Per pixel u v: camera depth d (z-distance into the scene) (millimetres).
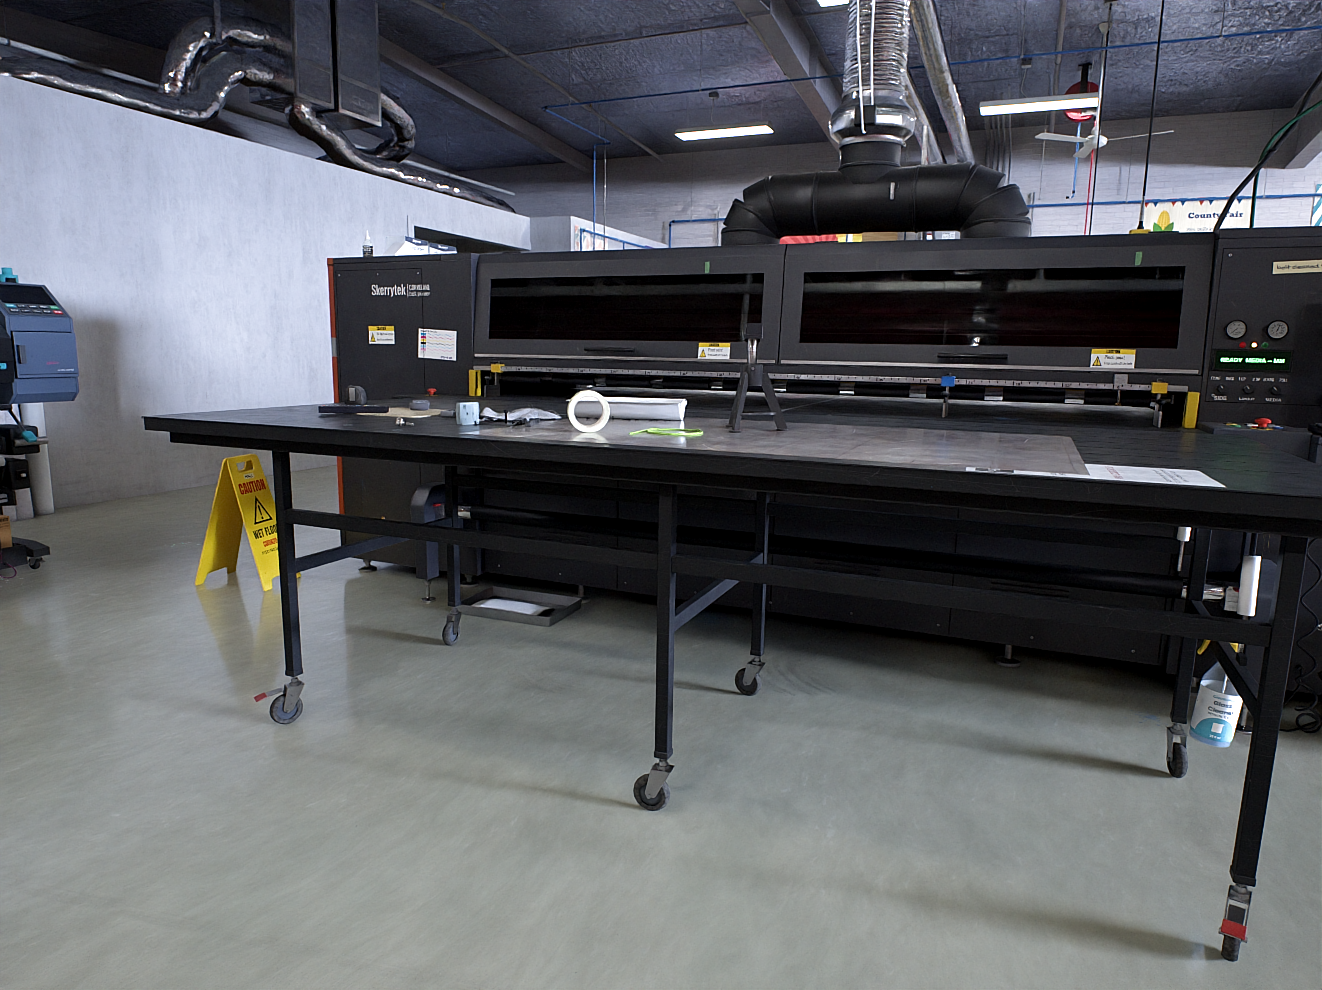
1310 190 10071
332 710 2649
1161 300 3403
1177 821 2088
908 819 2084
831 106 9959
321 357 7807
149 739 2428
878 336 3844
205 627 3398
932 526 2489
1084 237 2818
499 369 3658
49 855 1866
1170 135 10546
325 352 7846
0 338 4005
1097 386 2768
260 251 7090
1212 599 2608
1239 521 1450
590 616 3631
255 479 4013
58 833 1951
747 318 4093
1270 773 1547
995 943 1645
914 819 2084
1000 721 2653
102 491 6024
